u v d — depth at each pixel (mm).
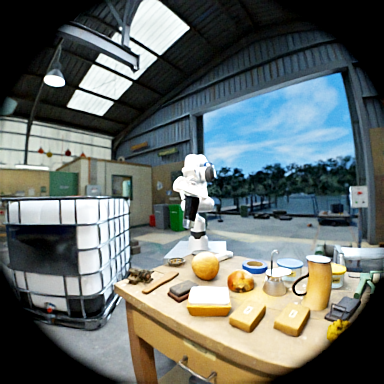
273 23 4568
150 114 7997
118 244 2088
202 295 559
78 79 5697
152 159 7979
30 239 1390
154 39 4922
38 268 1382
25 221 1428
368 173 3297
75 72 5348
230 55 5494
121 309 1764
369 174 3284
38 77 4868
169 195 6940
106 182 6101
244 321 424
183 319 480
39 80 5147
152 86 6860
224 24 4765
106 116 8104
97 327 1416
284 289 581
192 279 738
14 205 1463
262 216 8157
